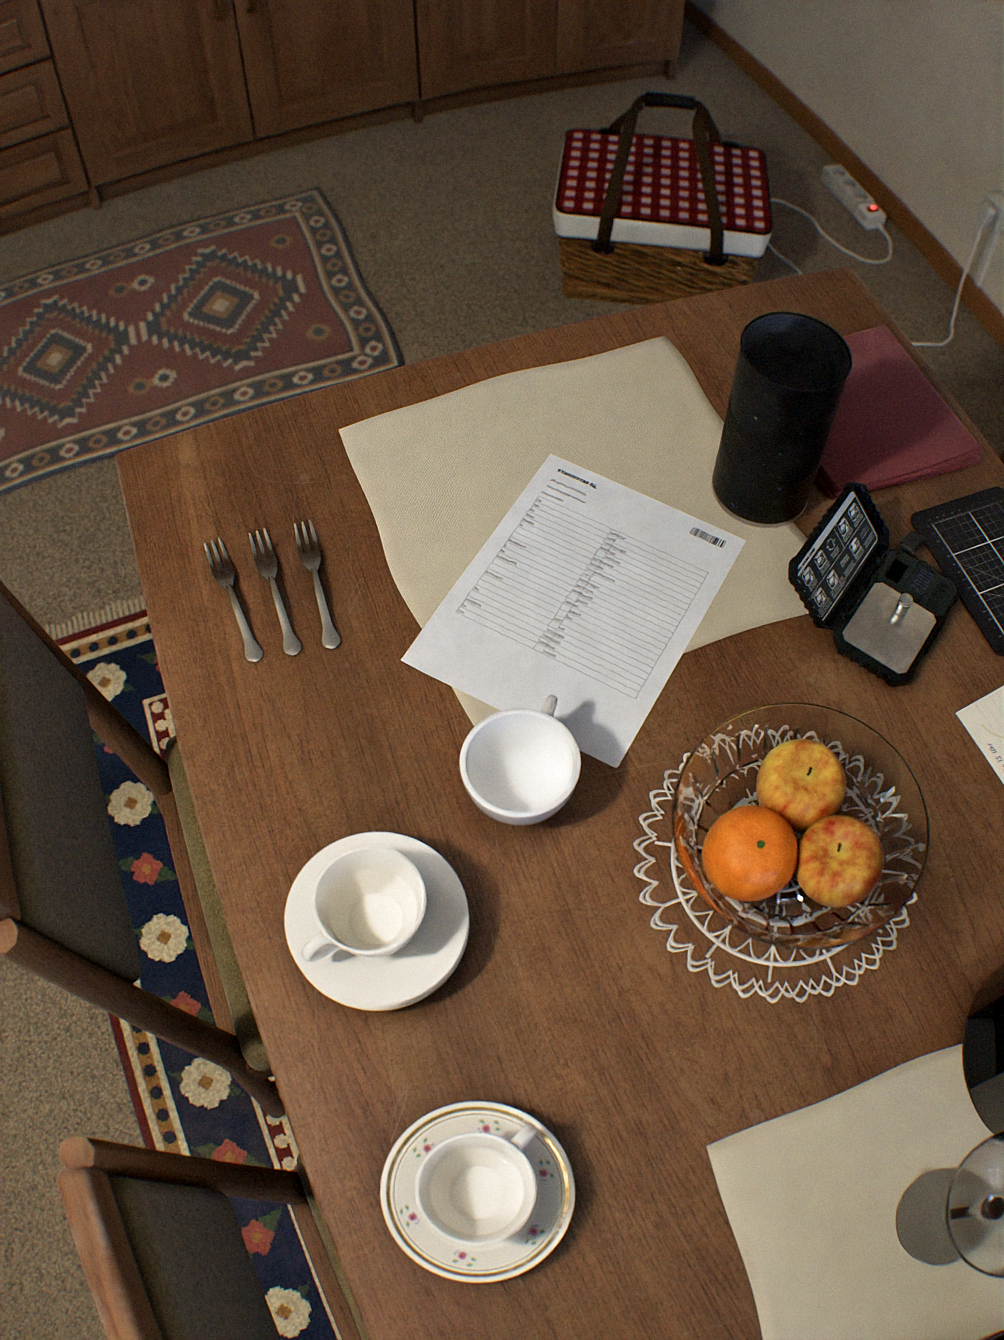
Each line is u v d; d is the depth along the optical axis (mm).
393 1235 768
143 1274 637
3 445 2169
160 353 2286
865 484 1118
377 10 2356
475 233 2468
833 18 2379
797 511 1095
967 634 1043
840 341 964
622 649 1035
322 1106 838
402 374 1207
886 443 1144
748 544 1093
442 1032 868
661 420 1171
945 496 1126
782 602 1060
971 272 2322
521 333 2300
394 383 1200
